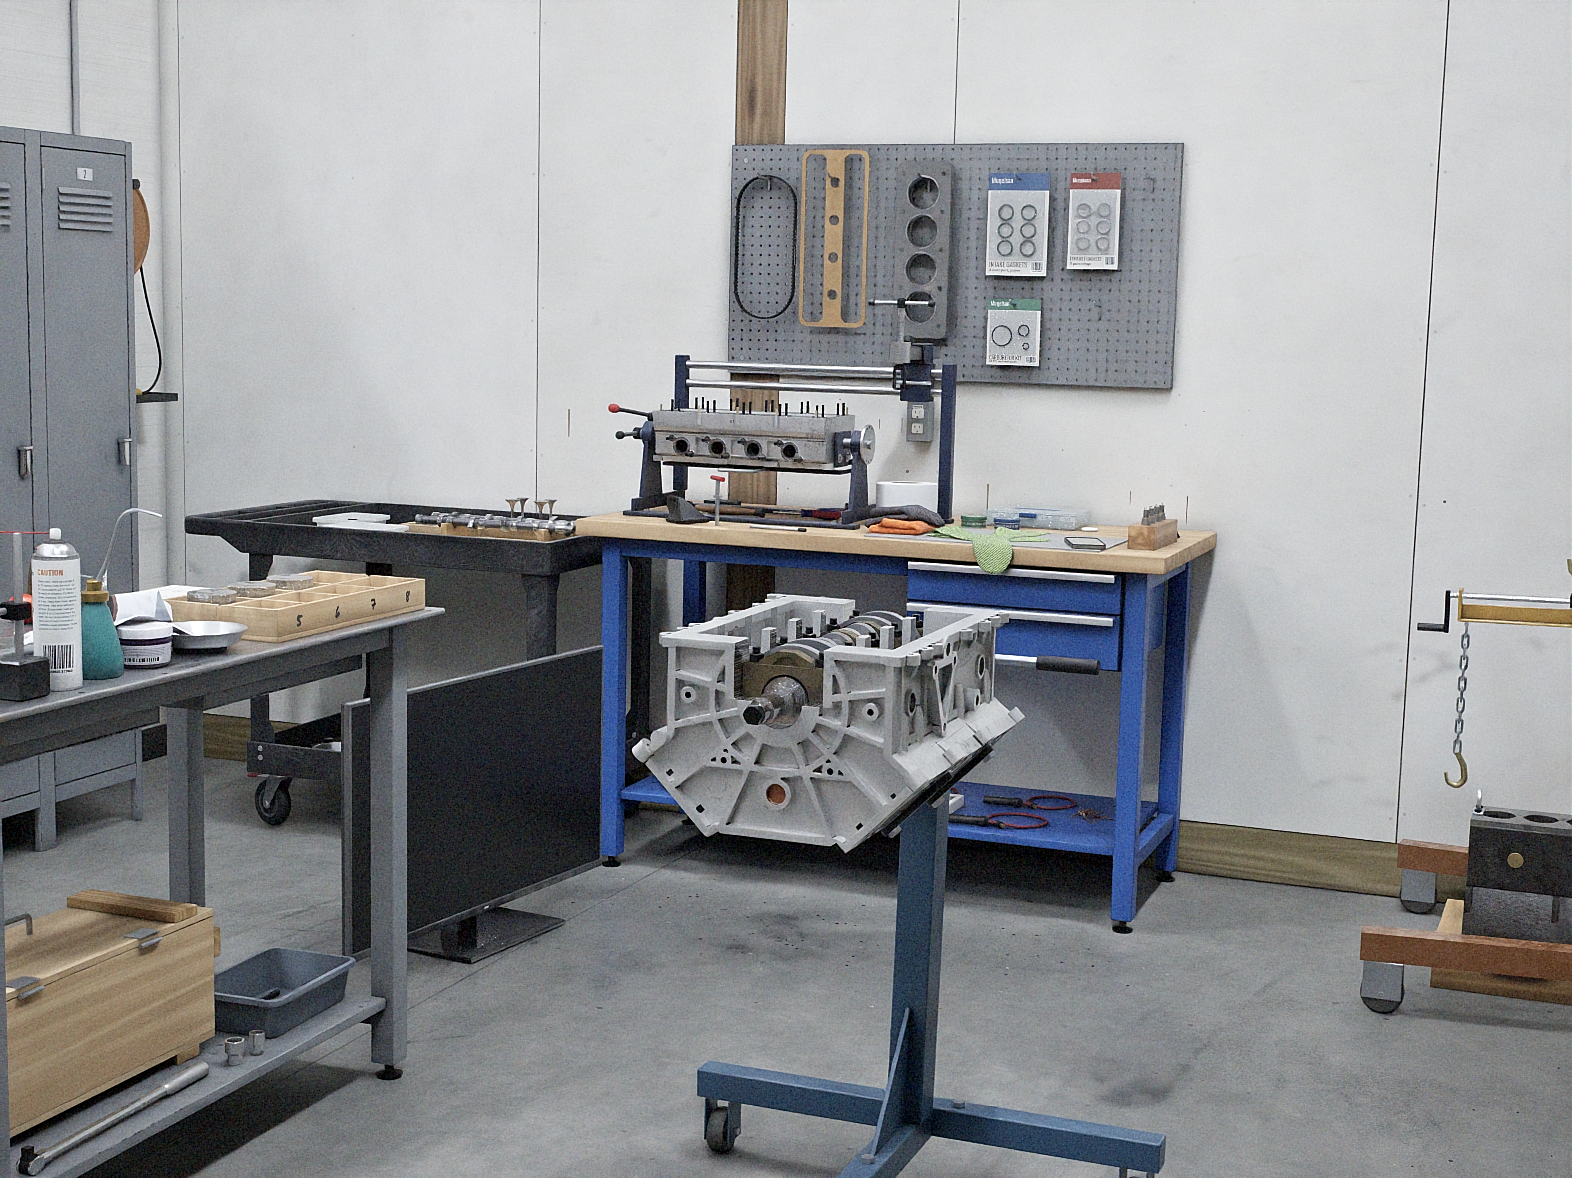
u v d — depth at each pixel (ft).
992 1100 12.941
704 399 19.410
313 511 19.643
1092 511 18.224
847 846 9.095
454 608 20.614
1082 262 17.862
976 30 18.109
